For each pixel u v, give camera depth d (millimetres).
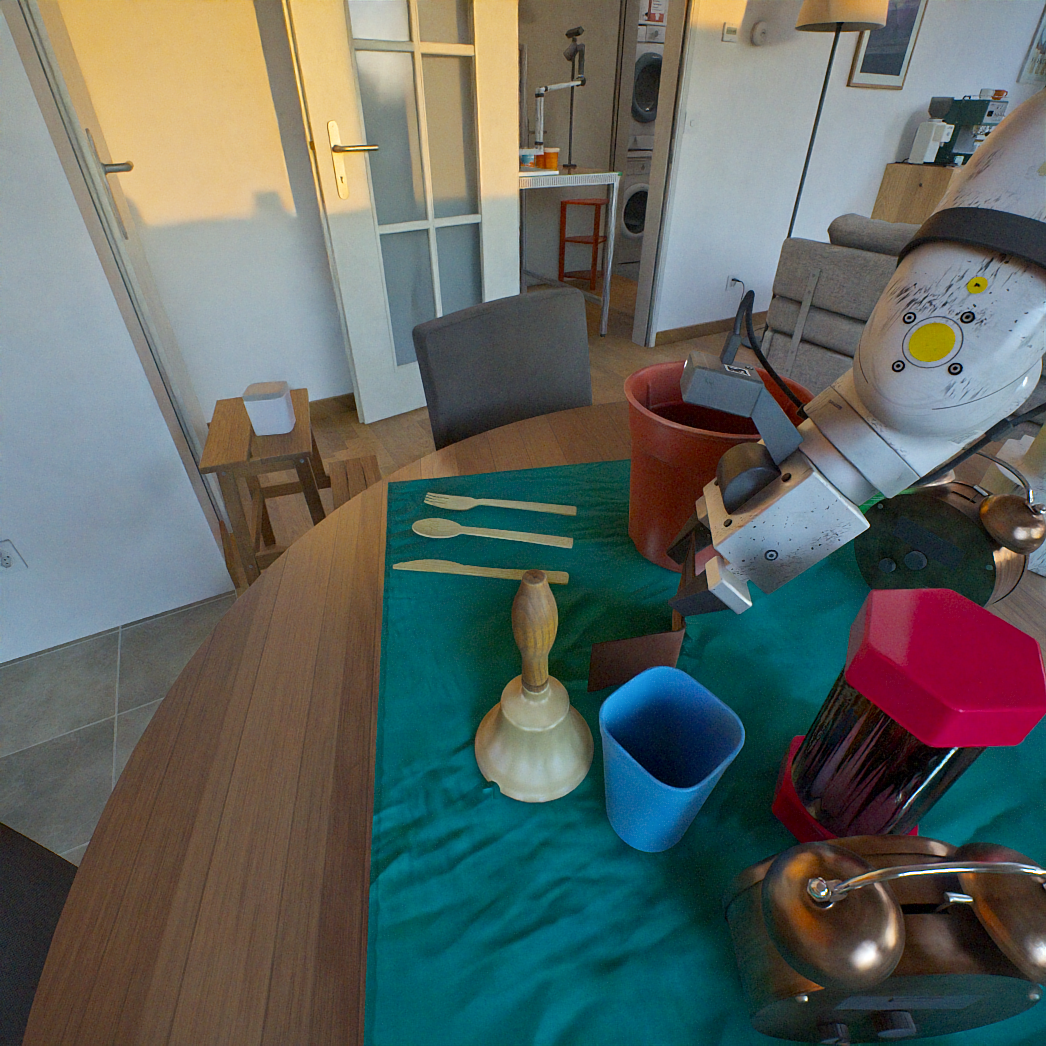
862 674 255
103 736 1229
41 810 1092
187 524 1448
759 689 420
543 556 549
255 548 1419
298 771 371
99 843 332
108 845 331
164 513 1404
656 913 302
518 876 317
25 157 951
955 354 245
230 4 1685
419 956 286
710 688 422
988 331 239
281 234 2088
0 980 402
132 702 1302
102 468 1279
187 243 1961
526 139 3547
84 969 280
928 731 234
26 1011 411
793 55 2709
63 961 283
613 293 4255
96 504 1313
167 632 1482
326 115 1814
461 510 614
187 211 1913
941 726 228
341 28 1722
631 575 526
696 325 3344
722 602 358
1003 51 3384
